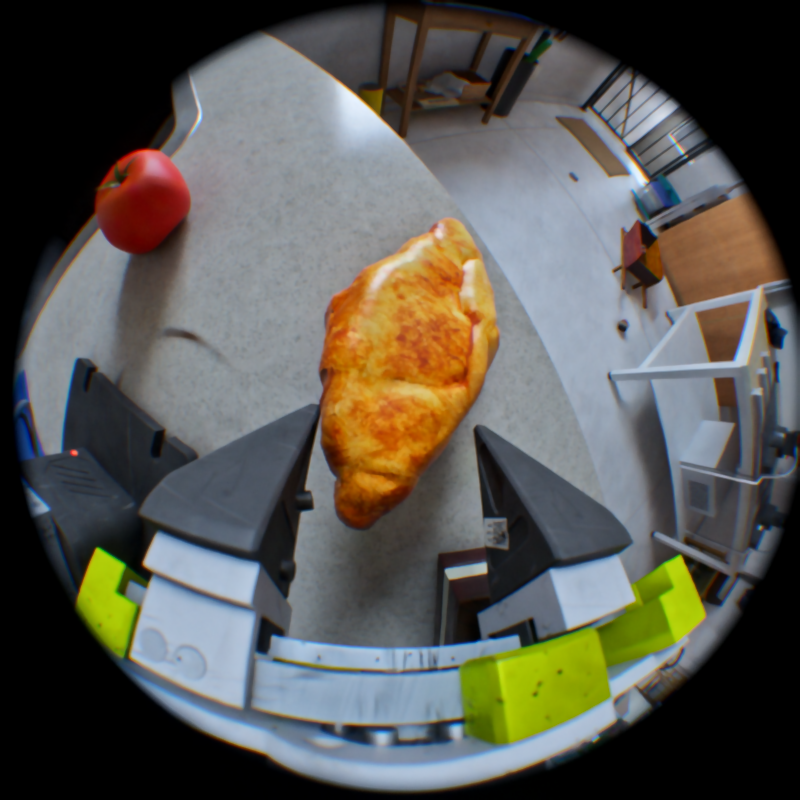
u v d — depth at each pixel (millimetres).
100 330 101
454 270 100
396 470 78
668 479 1283
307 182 119
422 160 1023
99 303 100
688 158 751
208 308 114
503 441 90
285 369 121
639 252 955
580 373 1143
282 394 121
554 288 1118
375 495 76
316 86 115
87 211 159
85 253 92
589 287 1149
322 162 120
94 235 93
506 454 81
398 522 130
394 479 78
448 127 1037
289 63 108
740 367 459
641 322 1210
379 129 123
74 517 54
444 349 89
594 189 1169
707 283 940
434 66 729
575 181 1145
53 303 86
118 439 97
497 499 76
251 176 114
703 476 854
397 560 130
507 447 86
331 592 126
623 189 1214
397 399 82
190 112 97
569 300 1130
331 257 123
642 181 1259
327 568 125
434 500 132
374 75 708
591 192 1164
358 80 711
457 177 1048
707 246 811
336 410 76
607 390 1170
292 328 121
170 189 76
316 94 115
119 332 104
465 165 1052
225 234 114
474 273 102
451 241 104
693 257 949
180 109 94
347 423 76
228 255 115
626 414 1195
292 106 114
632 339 1197
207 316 115
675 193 1028
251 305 118
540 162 1113
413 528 131
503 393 136
